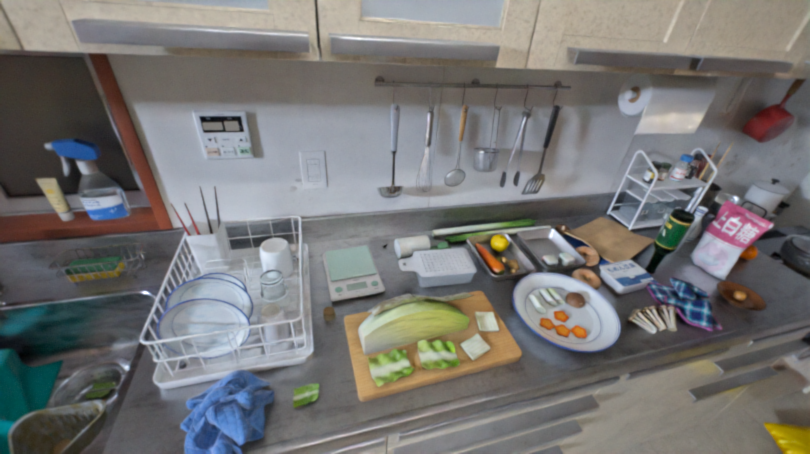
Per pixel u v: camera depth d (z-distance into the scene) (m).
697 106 0.960
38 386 0.874
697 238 1.357
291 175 1.006
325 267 1.019
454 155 1.119
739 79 1.271
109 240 0.951
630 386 1.017
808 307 1.076
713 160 1.489
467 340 0.827
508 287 1.039
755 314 1.031
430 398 0.737
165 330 0.688
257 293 0.934
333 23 0.530
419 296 0.806
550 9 0.607
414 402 0.727
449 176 1.062
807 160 1.682
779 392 1.617
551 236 1.265
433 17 0.570
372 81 0.921
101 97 0.836
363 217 1.138
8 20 0.436
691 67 0.760
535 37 0.628
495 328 0.866
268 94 0.870
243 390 0.687
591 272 1.088
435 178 1.148
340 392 0.731
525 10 0.596
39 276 0.925
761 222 1.042
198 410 0.640
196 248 0.892
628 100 0.958
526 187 1.189
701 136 1.386
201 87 0.822
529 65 0.655
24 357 0.916
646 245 1.246
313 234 1.122
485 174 1.195
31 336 0.893
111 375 0.949
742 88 1.300
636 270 1.080
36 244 0.905
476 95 1.023
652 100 0.904
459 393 0.751
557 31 0.633
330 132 0.967
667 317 0.964
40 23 0.442
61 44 0.459
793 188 1.789
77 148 0.842
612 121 1.217
